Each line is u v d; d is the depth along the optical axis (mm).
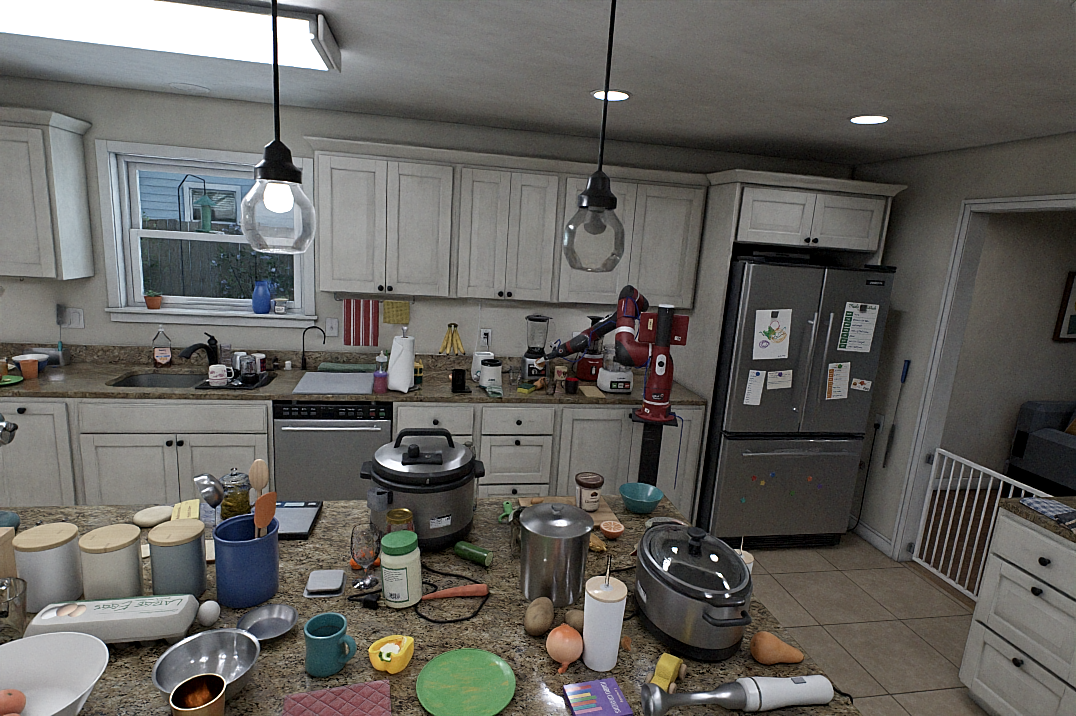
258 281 3548
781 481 3513
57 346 3368
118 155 3306
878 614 3063
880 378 3792
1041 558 2122
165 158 3353
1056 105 2284
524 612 1418
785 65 2028
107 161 3225
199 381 3435
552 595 1435
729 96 2485
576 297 3565
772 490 3514
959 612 3131
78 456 2936
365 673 1190
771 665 1294
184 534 1354
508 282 3467
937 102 2357
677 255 3630
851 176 4091
